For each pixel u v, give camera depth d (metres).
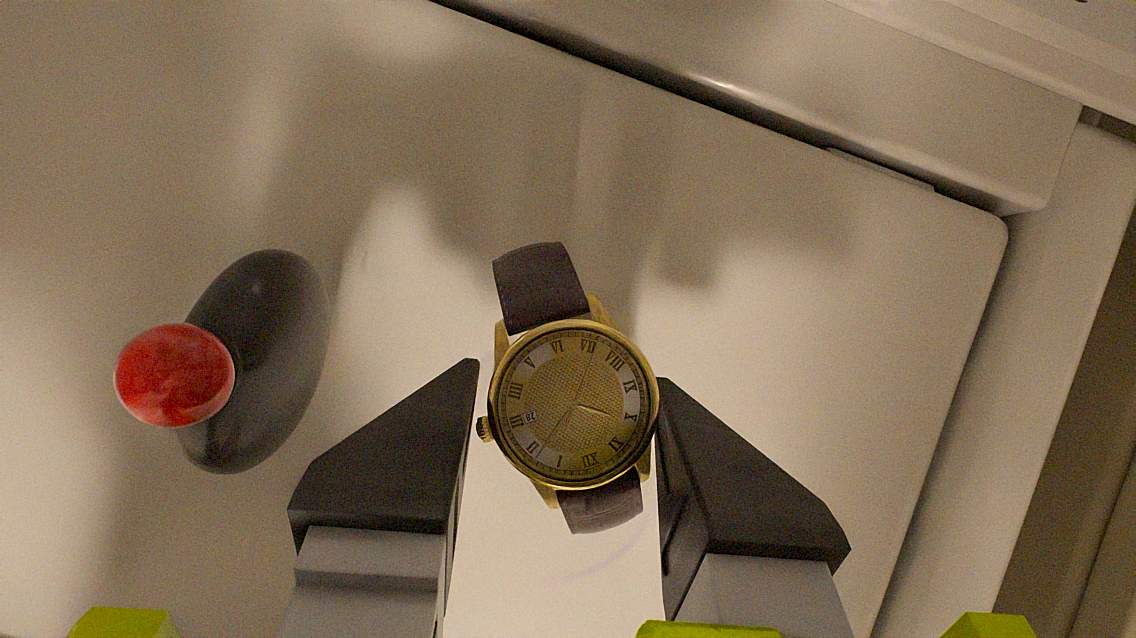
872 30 0.208
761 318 0.208
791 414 0.210
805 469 0.211
